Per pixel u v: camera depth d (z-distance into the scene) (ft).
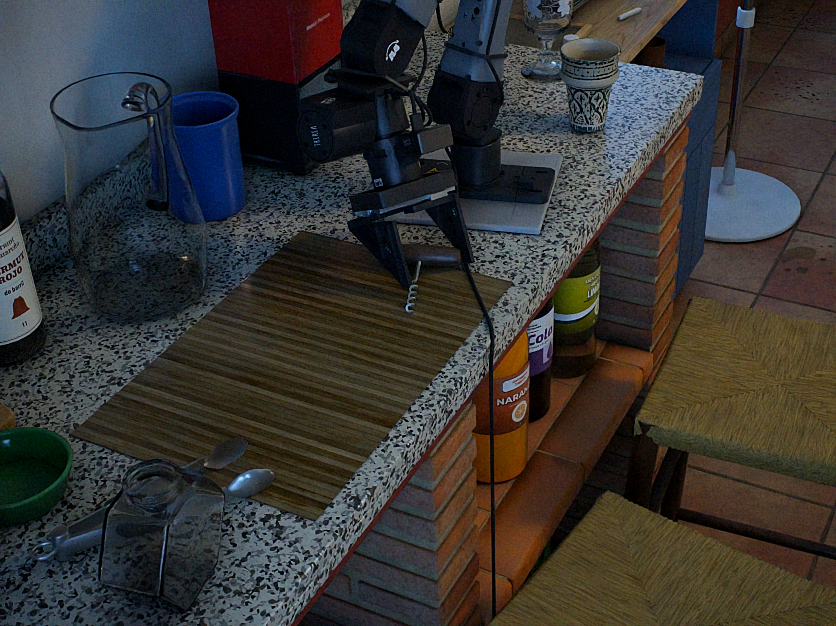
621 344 6.647
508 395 5.503
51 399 4.157
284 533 3.600
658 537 4.731
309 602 3.624
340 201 5.160
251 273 4.739
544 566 4.637
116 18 4.953
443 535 4.536
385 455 3.858
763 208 10.710
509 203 5.028
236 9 5.063
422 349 4.291
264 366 4.250
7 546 3.604
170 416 4.051
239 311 4.526
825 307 9.644
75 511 3.711
